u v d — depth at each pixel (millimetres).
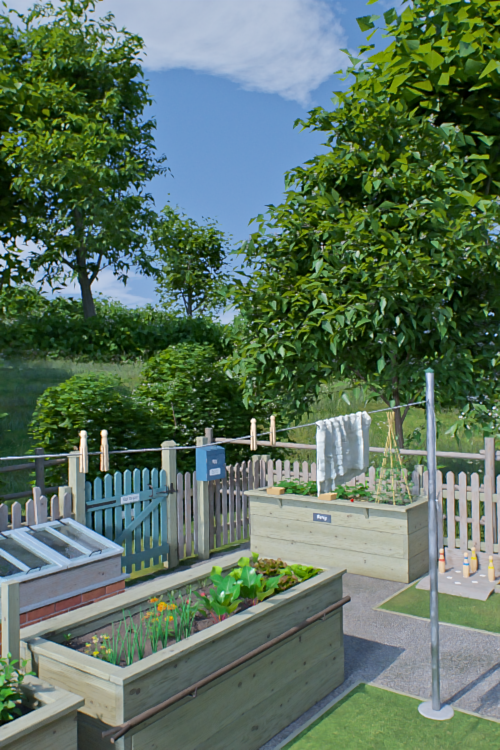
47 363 16202
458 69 17286
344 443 2764
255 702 3245
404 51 18529
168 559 6552
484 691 3835
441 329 7312
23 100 21008
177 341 23324
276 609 3410
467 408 7876
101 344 22503
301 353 8360
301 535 6583
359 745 3277
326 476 2653
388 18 20176
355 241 7758
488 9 20606
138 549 6225
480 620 4965
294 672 3536
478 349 8761
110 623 3339
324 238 8006
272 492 6716
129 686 2577
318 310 7336
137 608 3500
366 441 2931
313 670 3694
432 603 3603
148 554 6296
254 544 6941
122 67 22378
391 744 3281
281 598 3449
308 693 3646
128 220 27022
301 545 6583
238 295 8610
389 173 8793
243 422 10482
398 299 7922
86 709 2682
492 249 7653
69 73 23058
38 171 18332
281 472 7670
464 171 8475
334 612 3900
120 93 23157
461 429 17501
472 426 7709
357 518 6203
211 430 9138
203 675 2934
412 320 7213
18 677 2415
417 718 3531
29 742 2209
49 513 8445
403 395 10160
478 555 6204
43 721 2232
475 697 3764
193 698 2883
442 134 8107
